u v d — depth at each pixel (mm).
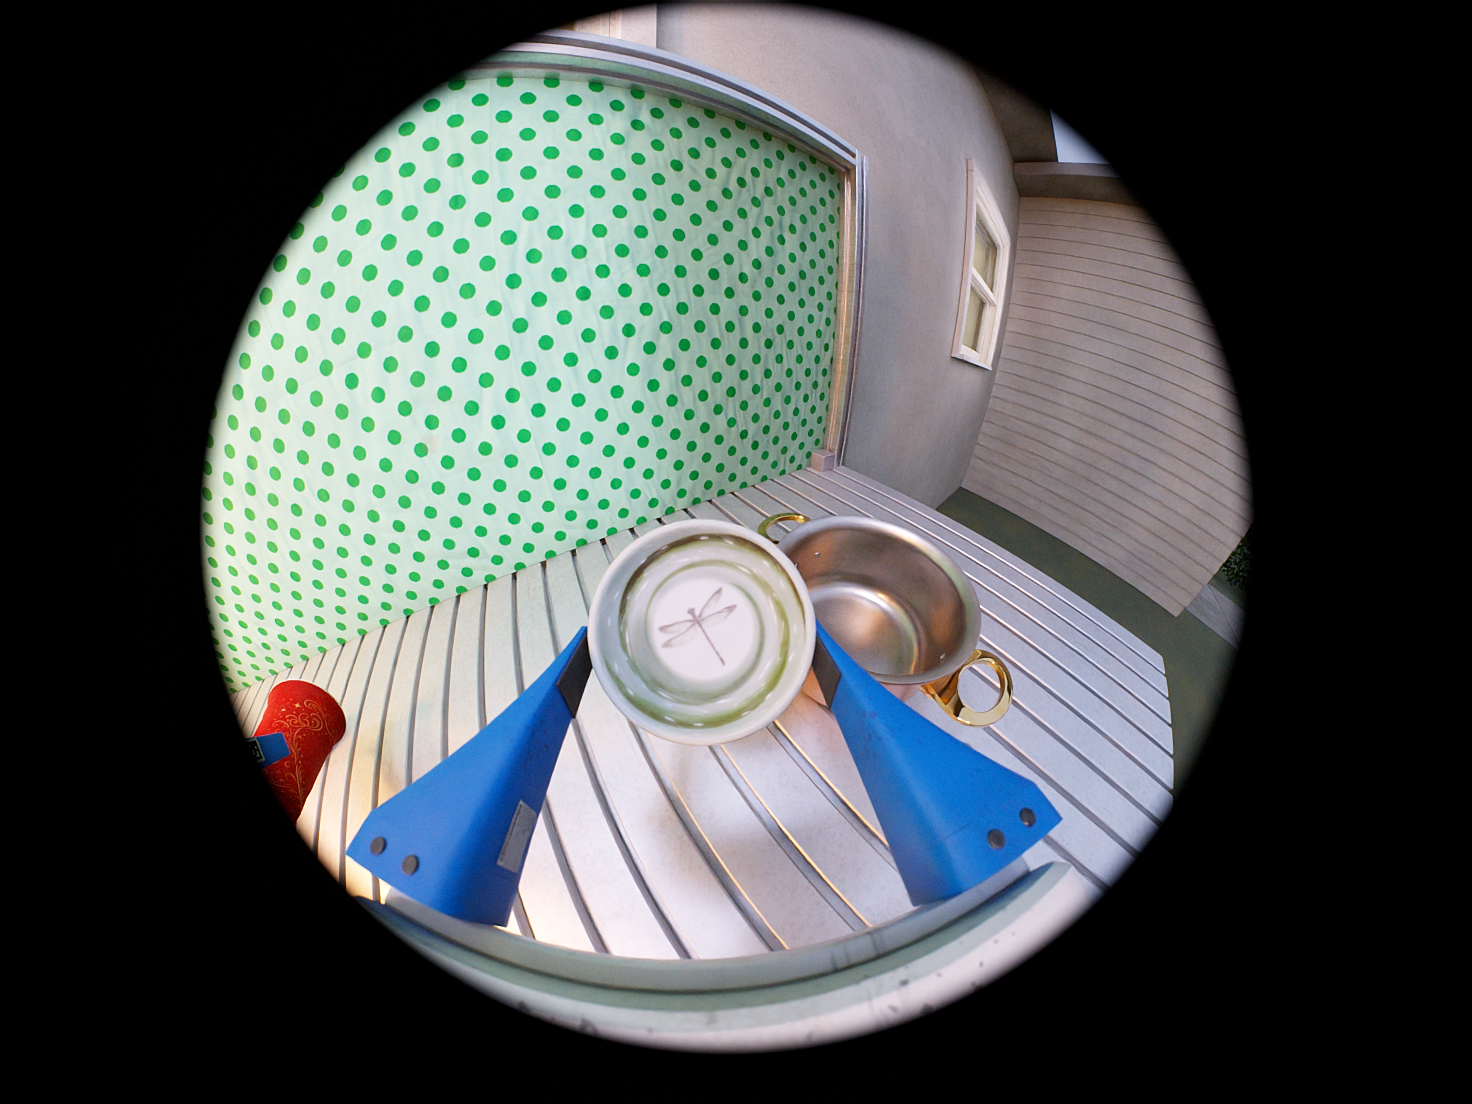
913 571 256
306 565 146
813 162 252
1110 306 674
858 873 102
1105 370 888
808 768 178
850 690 80
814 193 288
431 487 237
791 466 580
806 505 478
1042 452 1516
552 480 330
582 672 99
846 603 300
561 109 98
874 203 425
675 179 206
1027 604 266
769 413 480
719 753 192
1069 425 1263
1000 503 1962
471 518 283
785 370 451
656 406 365
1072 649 201
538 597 313
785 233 313
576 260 216
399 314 139
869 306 596
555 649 261
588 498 372
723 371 392
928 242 578
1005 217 758
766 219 287
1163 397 584
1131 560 1004
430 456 224
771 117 167
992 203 601
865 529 274
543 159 129
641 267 257
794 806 147
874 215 446
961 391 1252
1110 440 1011
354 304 102
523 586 327
